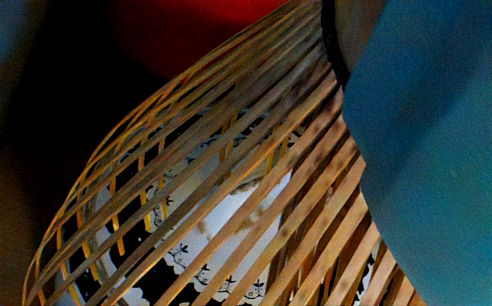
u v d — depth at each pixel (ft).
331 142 0.293
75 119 1.555
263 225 0.311
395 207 0.173
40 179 1.503
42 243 0.414
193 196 0.330
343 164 0.292
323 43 0.295
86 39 1.615
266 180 0.309
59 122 1.547
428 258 0.173
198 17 1.478
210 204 0.324
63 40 1.604
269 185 0.309
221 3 1.465
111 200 0.369
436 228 0.165
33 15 1.376
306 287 0.309
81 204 0.388
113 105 1.581
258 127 0.312
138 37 1.523
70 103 1.564
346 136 0.304
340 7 0.279
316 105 0.296
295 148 0.301
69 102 1.564
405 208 0.170
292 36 0.313
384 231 0.184
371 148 0.180
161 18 1.489
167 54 1.525
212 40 1.508
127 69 1.612
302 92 0.299
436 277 0.176
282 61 0.309
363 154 0.188
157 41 1.515
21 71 1.428
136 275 0.346
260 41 0.328
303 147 0.299
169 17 1.485
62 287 0.382
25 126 1.530
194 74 0.442
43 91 1.560
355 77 0.174
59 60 1.588
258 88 0.315
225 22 1.489
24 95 1.514
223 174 0.322
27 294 1.431
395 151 0.165
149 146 0.359
